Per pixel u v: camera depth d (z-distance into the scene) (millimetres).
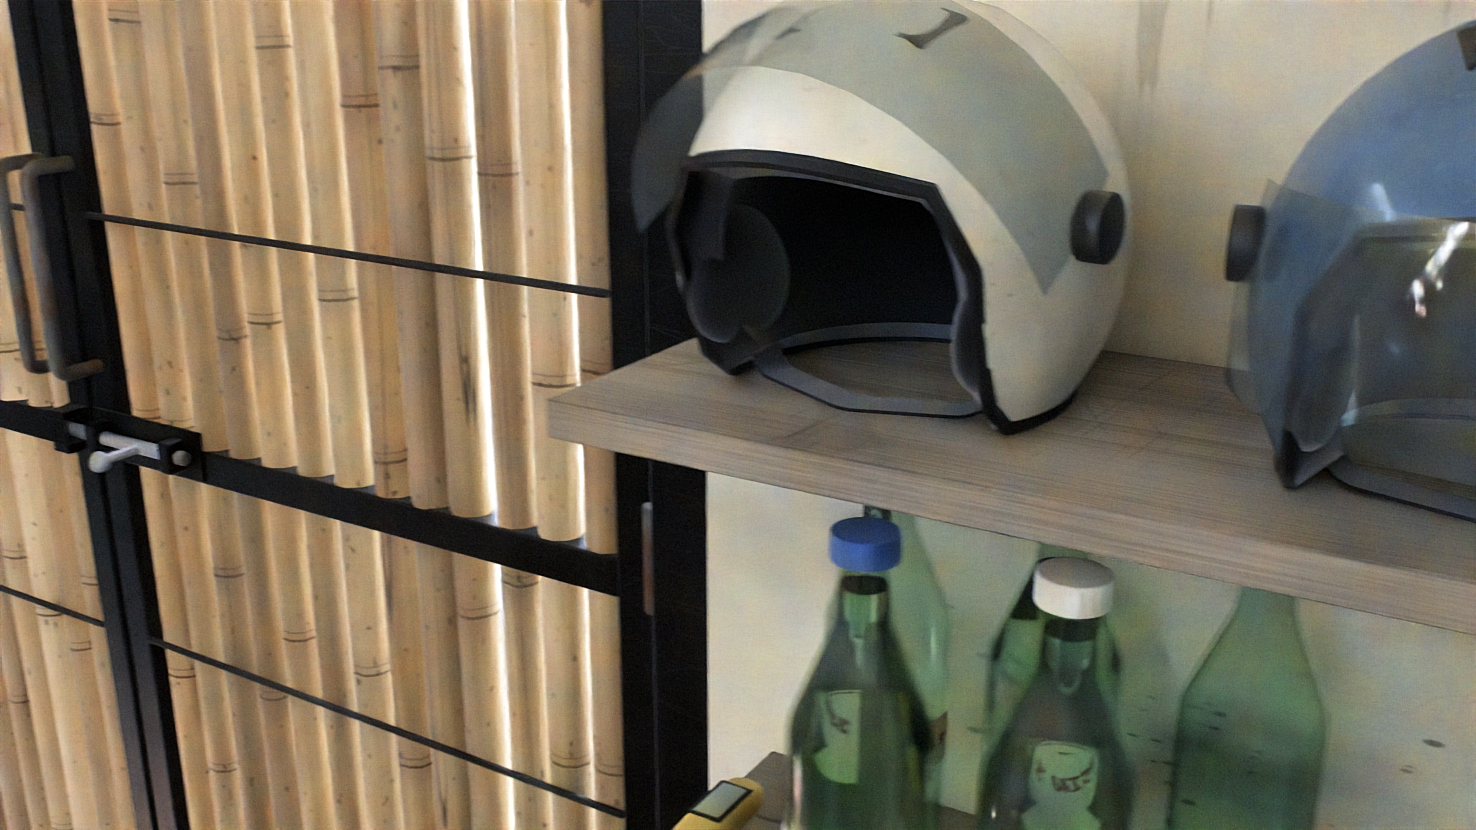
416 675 1310
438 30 1084
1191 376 789
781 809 985
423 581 1257
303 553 1359
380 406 1227
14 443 1537
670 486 1065
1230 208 786
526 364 1149
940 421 715
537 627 1222
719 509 1028
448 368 1173
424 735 1333
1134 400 747
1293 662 838
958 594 943
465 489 1203
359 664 1336
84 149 1345
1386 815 834
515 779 1268
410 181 1142
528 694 1236
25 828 1779
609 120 1018
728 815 900
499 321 1130
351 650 1345
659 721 1136
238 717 1461
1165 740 894
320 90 1168
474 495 1206
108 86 1311
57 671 1625
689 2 944
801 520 993
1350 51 734
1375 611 557
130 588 1494
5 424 1535
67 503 1540
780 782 1017
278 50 1184
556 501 1153
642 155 1012
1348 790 841
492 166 1092
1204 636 862
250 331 1289
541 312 1104
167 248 1338
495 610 1248
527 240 1093
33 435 1512
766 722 1059
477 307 1161
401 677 1310
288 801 1467
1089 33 800
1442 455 667
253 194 1245
